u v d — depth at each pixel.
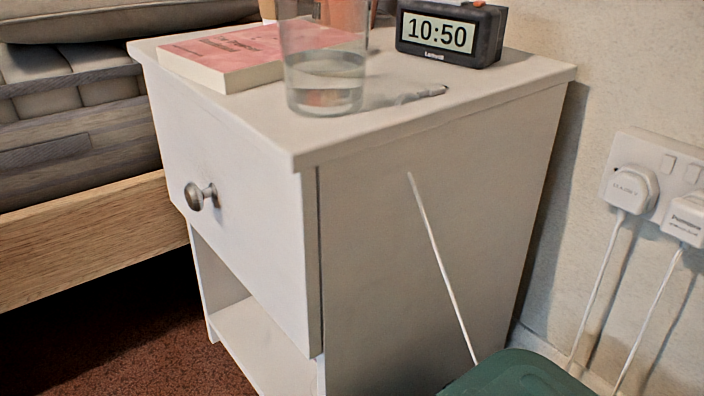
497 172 0.573
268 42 0.557
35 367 0.881
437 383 0.717
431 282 0.587
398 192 0.478
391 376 0.625
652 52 0.532
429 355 0.664
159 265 1.122
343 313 0.507
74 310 1.001
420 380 0.680
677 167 0.515
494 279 0.686
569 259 0.699
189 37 0.660
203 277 0.850
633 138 0.541
